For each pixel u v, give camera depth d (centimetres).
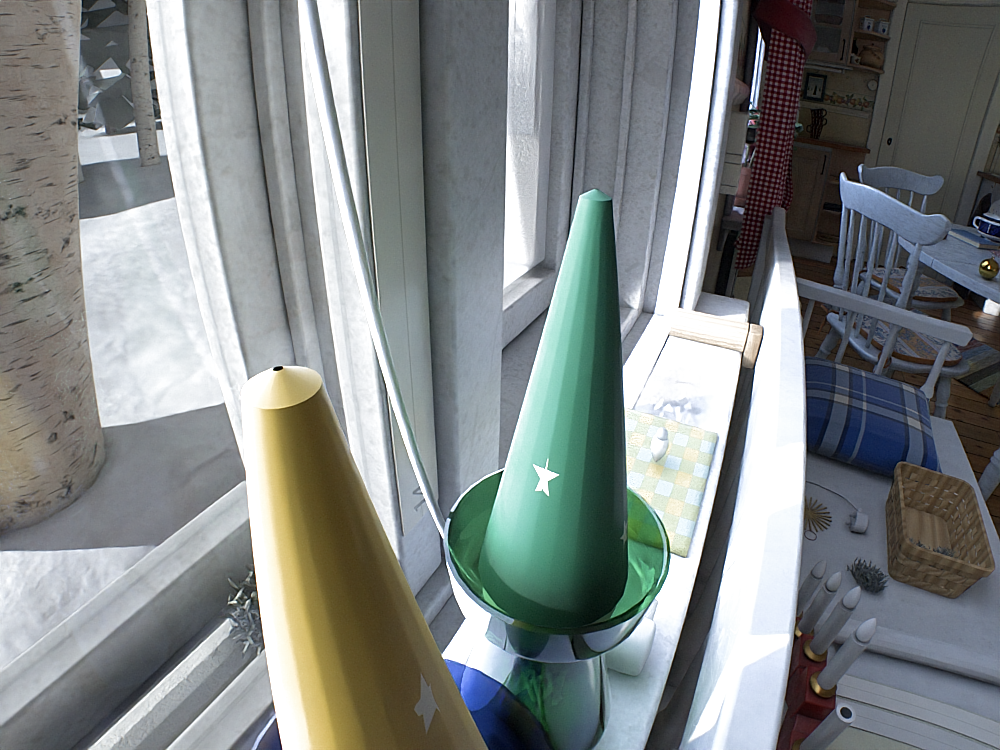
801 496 29.6
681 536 38.5
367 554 5.8
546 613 16.8
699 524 39.9
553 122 62.2
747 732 18.7
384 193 20.2
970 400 200.9
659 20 54.7
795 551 26.2
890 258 131.4
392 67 18.6
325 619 5.6
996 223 159.5
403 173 20.9
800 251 374.6
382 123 19.0
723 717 19.5
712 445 48.1
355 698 6.1
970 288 121.6
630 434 49.8
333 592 5.5
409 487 27.9
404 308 23.5
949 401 200.5
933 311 293.0
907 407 97.2
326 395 5.2
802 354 44.0
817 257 369.9
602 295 13.2
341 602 5.6
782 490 30.1
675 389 57.2
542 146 61.5
